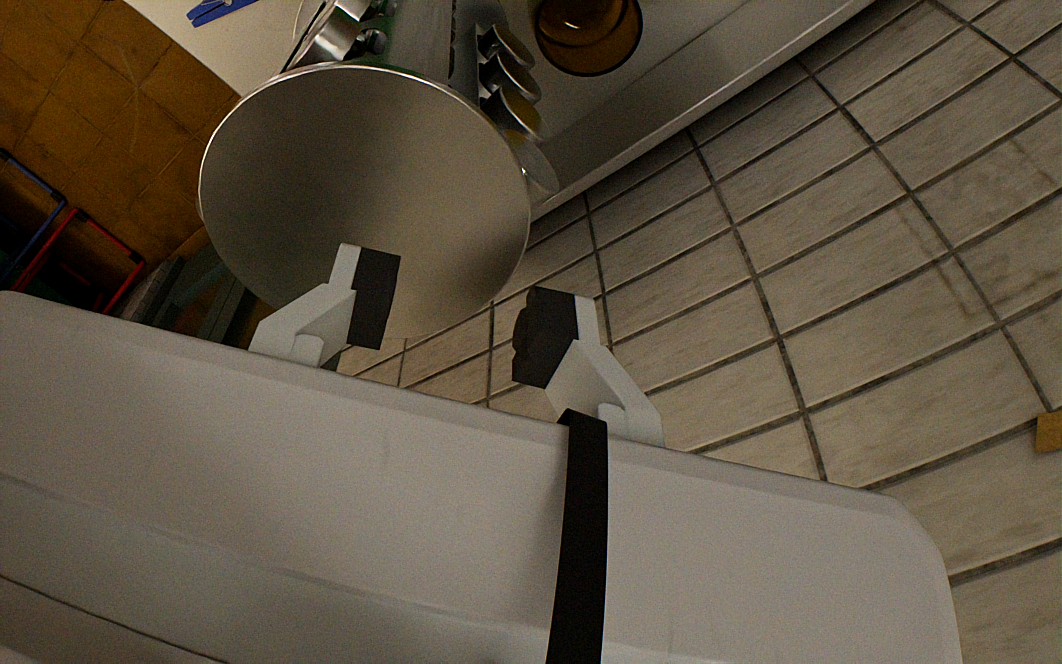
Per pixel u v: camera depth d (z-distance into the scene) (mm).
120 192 1947
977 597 119
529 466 92
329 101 304
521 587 78
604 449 91
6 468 98
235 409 104
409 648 76
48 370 112
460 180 305
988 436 142
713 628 69
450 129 289
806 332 246
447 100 280
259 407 104
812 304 251
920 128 228
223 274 1683
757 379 259
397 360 576
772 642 65
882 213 233
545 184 307
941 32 231
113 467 97
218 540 88
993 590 115
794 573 71
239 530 88
